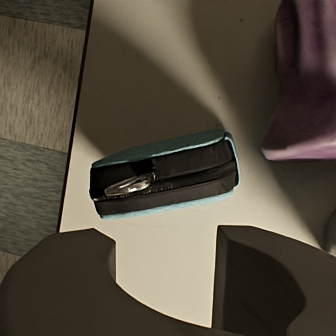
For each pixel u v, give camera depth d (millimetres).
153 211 290
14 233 1280
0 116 1234
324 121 275
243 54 368
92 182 300
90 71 395
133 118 394
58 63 1179
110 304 91
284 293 110
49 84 1193
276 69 339
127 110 394
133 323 86
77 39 1160
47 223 1254
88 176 410
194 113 383
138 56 385
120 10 382
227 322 140
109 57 390
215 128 381
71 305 91
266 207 382
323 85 289
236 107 375
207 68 375
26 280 102
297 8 298
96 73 394
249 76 369
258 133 375
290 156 293
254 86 370
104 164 294
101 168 295
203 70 376
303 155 288
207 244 397
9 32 1193
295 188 375
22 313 88
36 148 1227
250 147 378
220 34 369
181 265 405
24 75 1203
